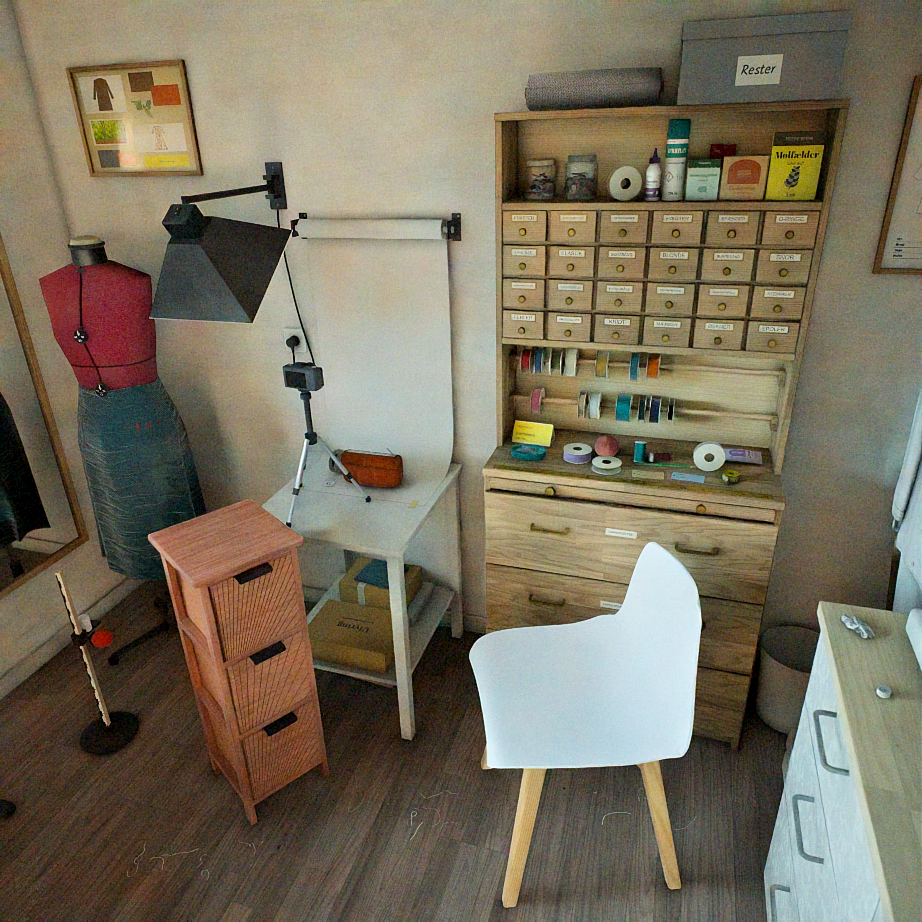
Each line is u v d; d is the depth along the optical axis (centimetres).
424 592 256.6
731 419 209.0
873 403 196.8
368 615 237.4
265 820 202.0
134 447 230.8
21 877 188.7
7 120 230.0
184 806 207.1
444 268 216.1
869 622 133.7
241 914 177.9
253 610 178.5
